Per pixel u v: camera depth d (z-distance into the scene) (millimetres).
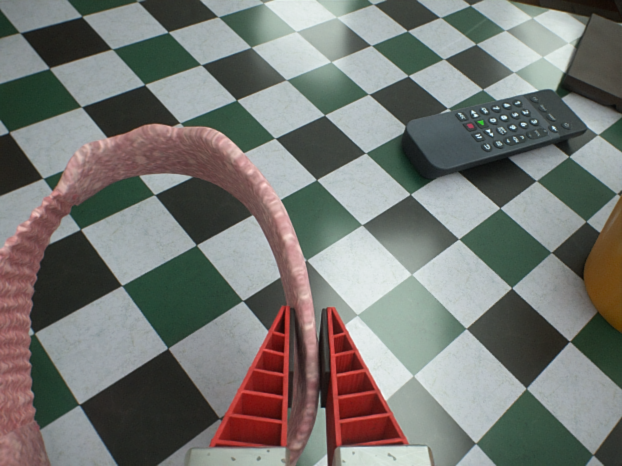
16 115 377
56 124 379
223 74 442
